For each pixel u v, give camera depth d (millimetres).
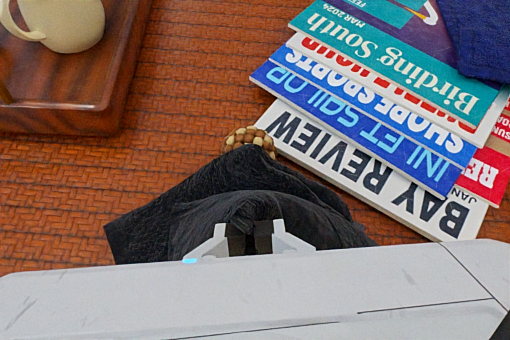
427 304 119
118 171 356
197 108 397
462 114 359
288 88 381
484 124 359
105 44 417
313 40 408
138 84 410
